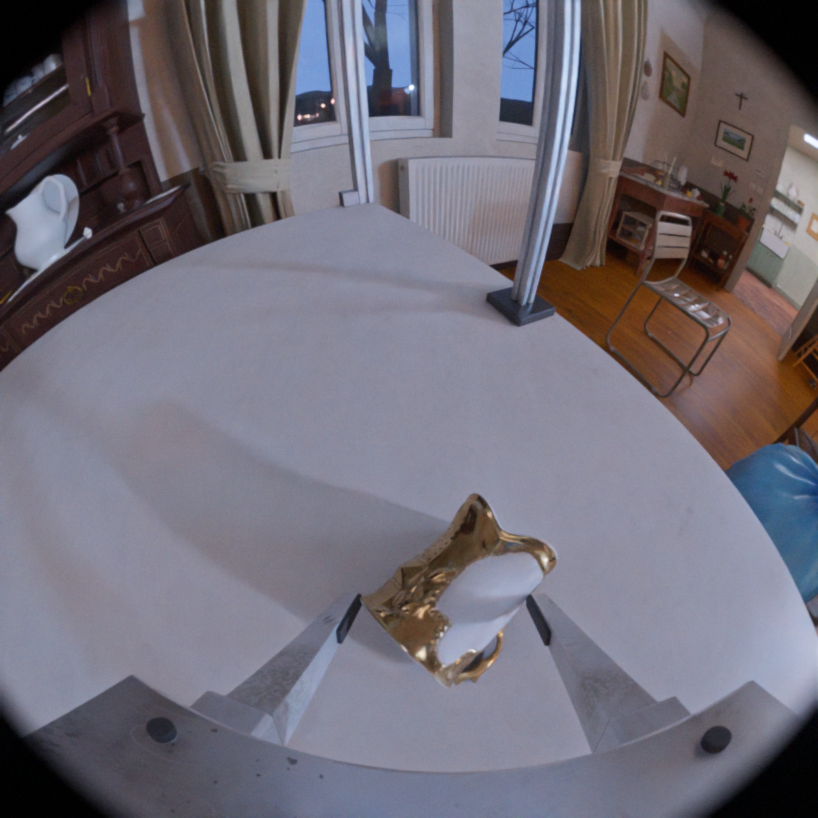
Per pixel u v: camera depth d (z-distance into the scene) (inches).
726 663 3.51
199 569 6.35
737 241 72.20
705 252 86.02
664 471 7.68
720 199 69.94
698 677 3.62
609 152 54.04
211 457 8.56
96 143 18.81
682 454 7.99
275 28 18.20
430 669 3.58
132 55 12.29
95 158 19.68
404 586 4.63
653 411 9.21
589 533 6.80
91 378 11.53
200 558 6.54
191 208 37.20
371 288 14.48
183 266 19.56
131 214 19.98
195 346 12.32
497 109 45.33
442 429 9.08
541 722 4.03
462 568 4.59
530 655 5.11
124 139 21.89
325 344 11.79
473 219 58.98
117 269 23.48
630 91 38.93
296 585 6.30
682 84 42.59
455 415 9.40
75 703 2.58
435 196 51.33
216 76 22.81
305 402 9.90
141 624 5.09
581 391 9.89
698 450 8.01
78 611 4.73
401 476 8.15
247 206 41.10
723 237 77.85
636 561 6.13
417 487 7.93
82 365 12.41
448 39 31.63
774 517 11.88
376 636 5.59
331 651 3.50
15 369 13.83
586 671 2.33
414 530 7.19
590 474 7.88
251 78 25.33
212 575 6.28
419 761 3.68
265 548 6.85
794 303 95.92
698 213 73.41
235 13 13.59
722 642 3.98
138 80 16.51
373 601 4.60
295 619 5.78
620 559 6.24
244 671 4.85
